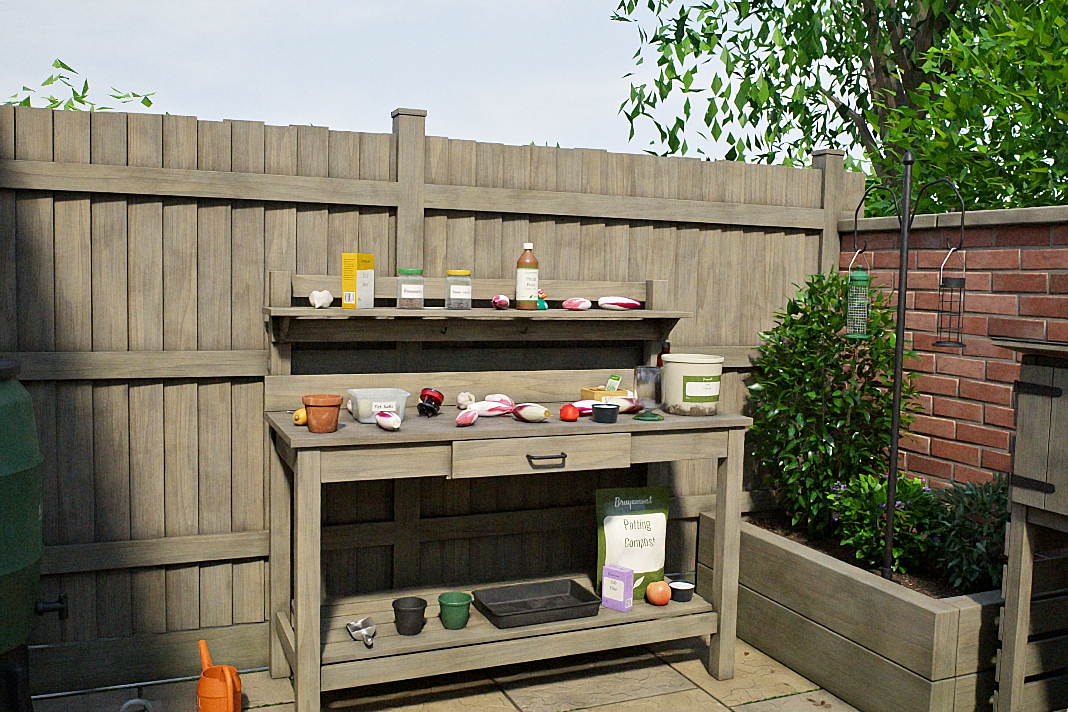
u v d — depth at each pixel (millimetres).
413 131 3132
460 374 3158
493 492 3372
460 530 3309
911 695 2683
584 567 3546
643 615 3000
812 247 3846
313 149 3036
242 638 3061
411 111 3120
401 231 3143
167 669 2976
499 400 3104
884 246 3648
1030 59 3551
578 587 3115
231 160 2946
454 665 2729
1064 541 2635
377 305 3157
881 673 2792
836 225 3850
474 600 3016
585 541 3538
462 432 2646
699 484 3720
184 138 2880
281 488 2973
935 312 3422
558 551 3498
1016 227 3100
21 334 2751
